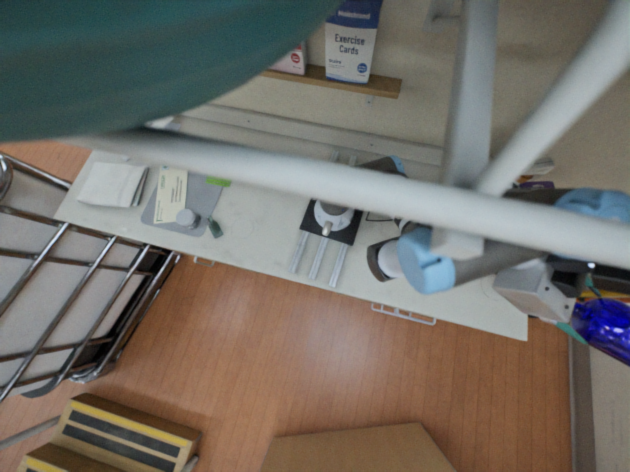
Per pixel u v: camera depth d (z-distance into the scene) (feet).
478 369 4.505
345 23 1.449
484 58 0.614
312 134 2.647
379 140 2.467
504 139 2.136
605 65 0.259
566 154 2.122
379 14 1.372
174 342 4.822
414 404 4.378
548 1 1.237
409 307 2.202
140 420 4.225
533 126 0.330
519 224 0.408
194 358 4.724
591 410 3.995
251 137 2.801
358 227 2.350
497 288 1.109
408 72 1.777
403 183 0.431
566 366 4.471
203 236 2.469
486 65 0.607
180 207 2.546
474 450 4.153
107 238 3.584
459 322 2.152
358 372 4.558
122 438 4.093
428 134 2.305
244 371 4.628
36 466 3.741
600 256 0.411
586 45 0.267
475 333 4.684
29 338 3.172
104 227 2.535
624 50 0.247
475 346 4.619
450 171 0.538
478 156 0.533
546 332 4.647
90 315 3.875
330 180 0.441
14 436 3.650
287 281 5.096
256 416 4.407
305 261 2.358
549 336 4.625
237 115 2.661
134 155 0.507
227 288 5.096
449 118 0.631
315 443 3.996
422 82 1.823
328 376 4.555
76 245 3.259
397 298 2.229
